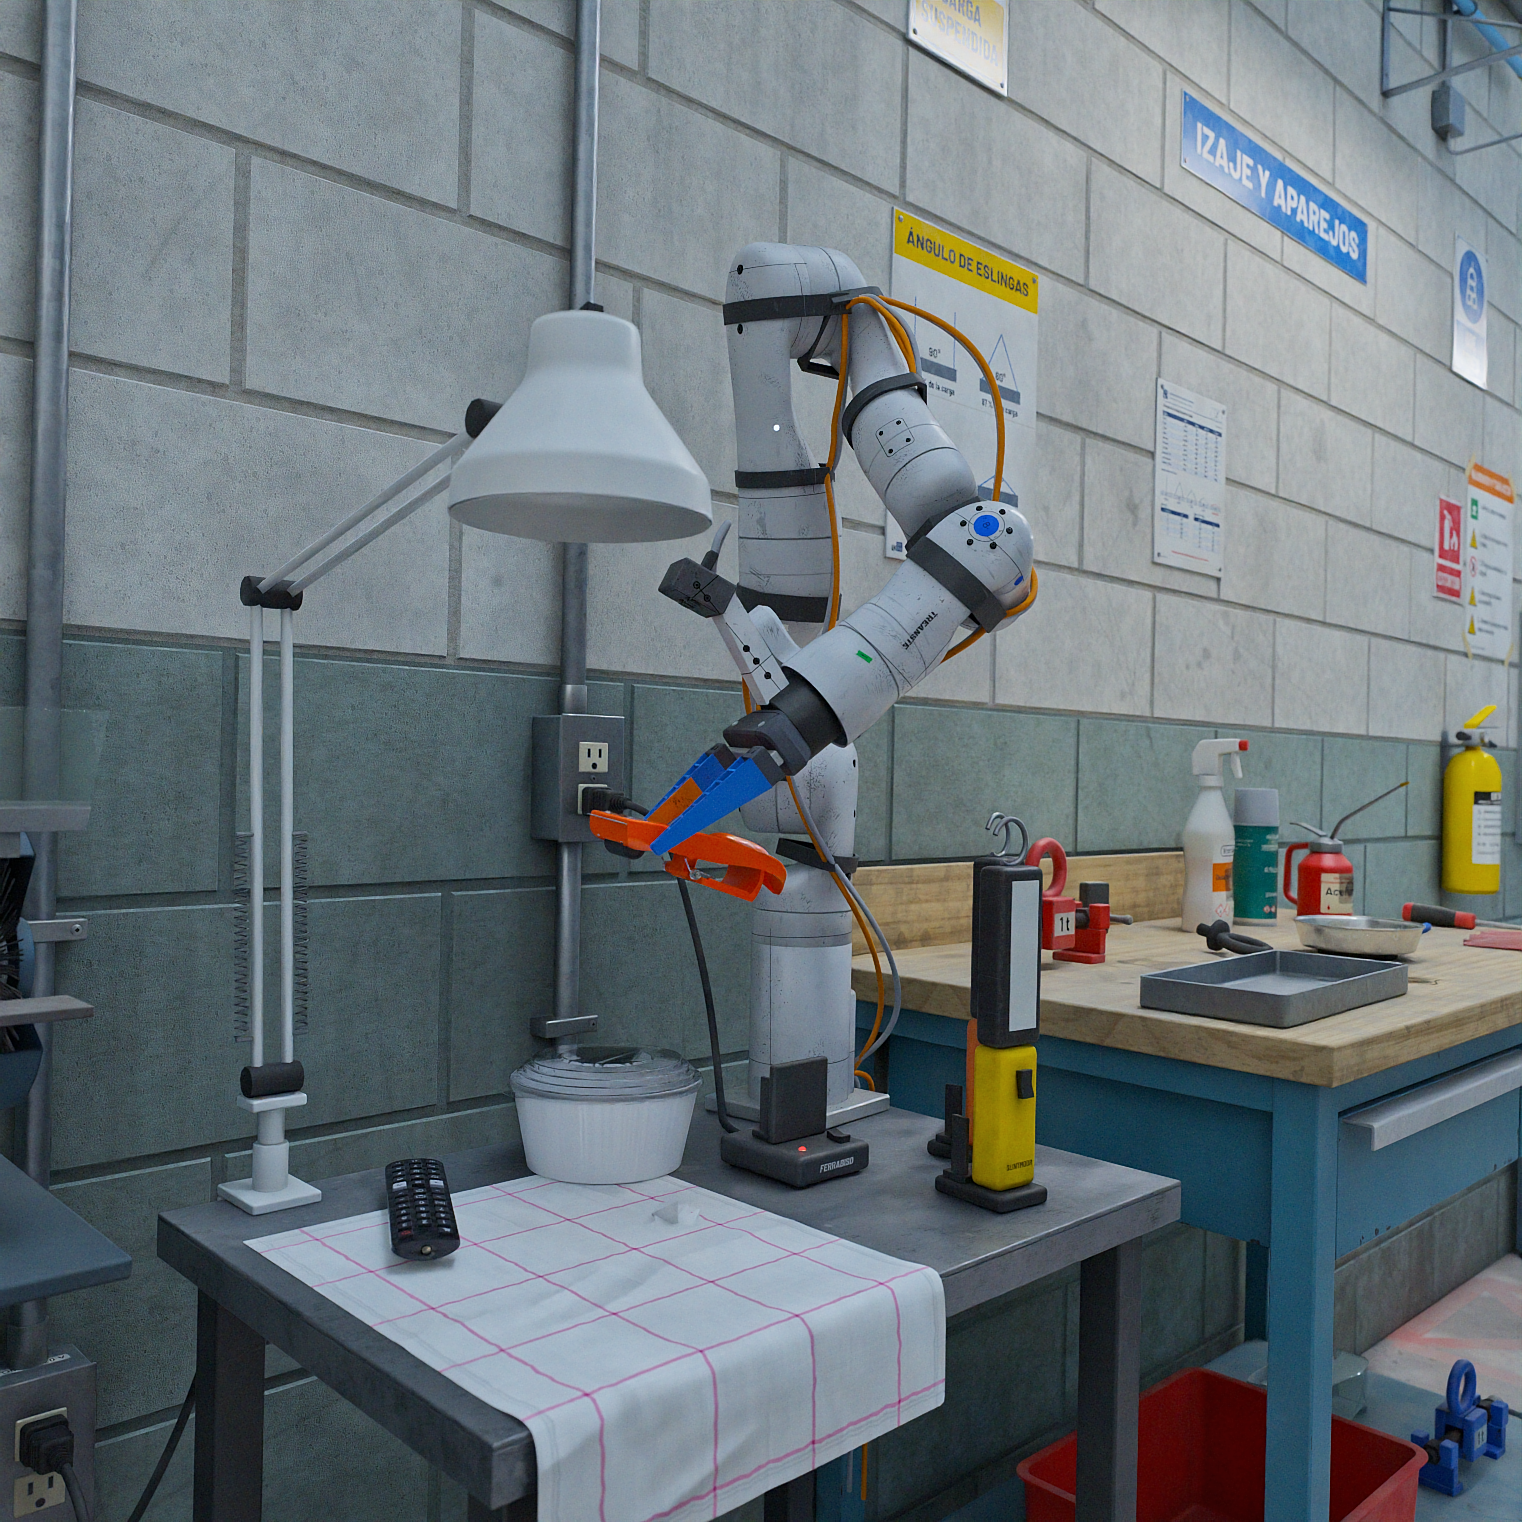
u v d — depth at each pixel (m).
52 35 0.946
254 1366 0.906
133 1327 1.019
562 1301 0.774
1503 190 3.078
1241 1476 1.637
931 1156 1.090
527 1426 0.629
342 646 1.130
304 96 1.100
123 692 1.009
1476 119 2.953
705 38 1.400
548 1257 0.844
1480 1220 3.057
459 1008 1.212
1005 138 1.762
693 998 1.405
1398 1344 2.660
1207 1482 1.668
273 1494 1.097
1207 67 2.128
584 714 1.269
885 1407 0.788
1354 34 2.508
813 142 1.513
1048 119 1.828
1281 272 2.313
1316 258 2.407
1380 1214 1.210
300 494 1.102
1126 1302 1.024
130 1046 1.015
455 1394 0.659
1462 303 2.896
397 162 1.159
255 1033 0.939
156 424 1.023
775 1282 0.811
